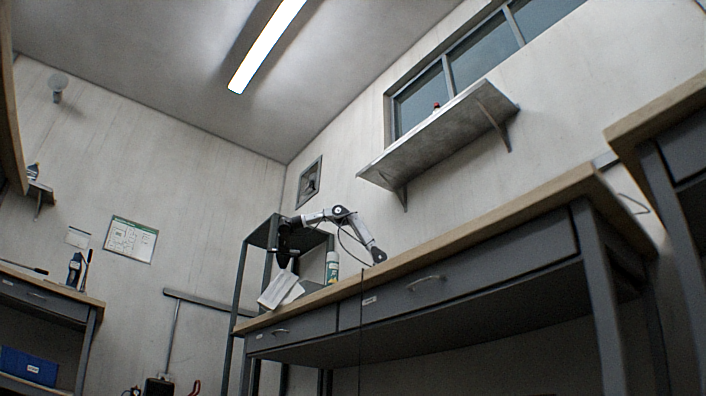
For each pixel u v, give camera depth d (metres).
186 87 3.338
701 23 1.024
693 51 1.053
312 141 3.981
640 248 0.993
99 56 2.932
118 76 3.164
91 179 2.923
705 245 0.779
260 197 3.997
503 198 1.733
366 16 2.703
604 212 0.818
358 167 2.984
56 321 2.119
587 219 0.729
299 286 1.724
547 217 0.817
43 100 2.815
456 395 1.558
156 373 2.677
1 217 2.280
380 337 1.356
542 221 0.825
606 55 1.428
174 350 2.851
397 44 2.917
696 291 0.487
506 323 1.178
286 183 4.202
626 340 1.048
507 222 0.875
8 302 1.866
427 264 1.103
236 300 2.808
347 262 2.665
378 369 2.034
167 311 2.949
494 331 1.277
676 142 0.588
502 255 0.891
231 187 3.824
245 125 3.805
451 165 2.113
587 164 0.708
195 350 2.962
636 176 0.765
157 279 3.002
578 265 0.751
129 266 2.887
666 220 0.575
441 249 1.012
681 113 0.575
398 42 2.899
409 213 2.285
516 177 1.704
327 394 2.188
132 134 3.330
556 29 1.721
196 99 3.478
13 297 1.741
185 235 3.321
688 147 0.562
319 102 3.515
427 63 2.772
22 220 2.400
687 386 0.808
